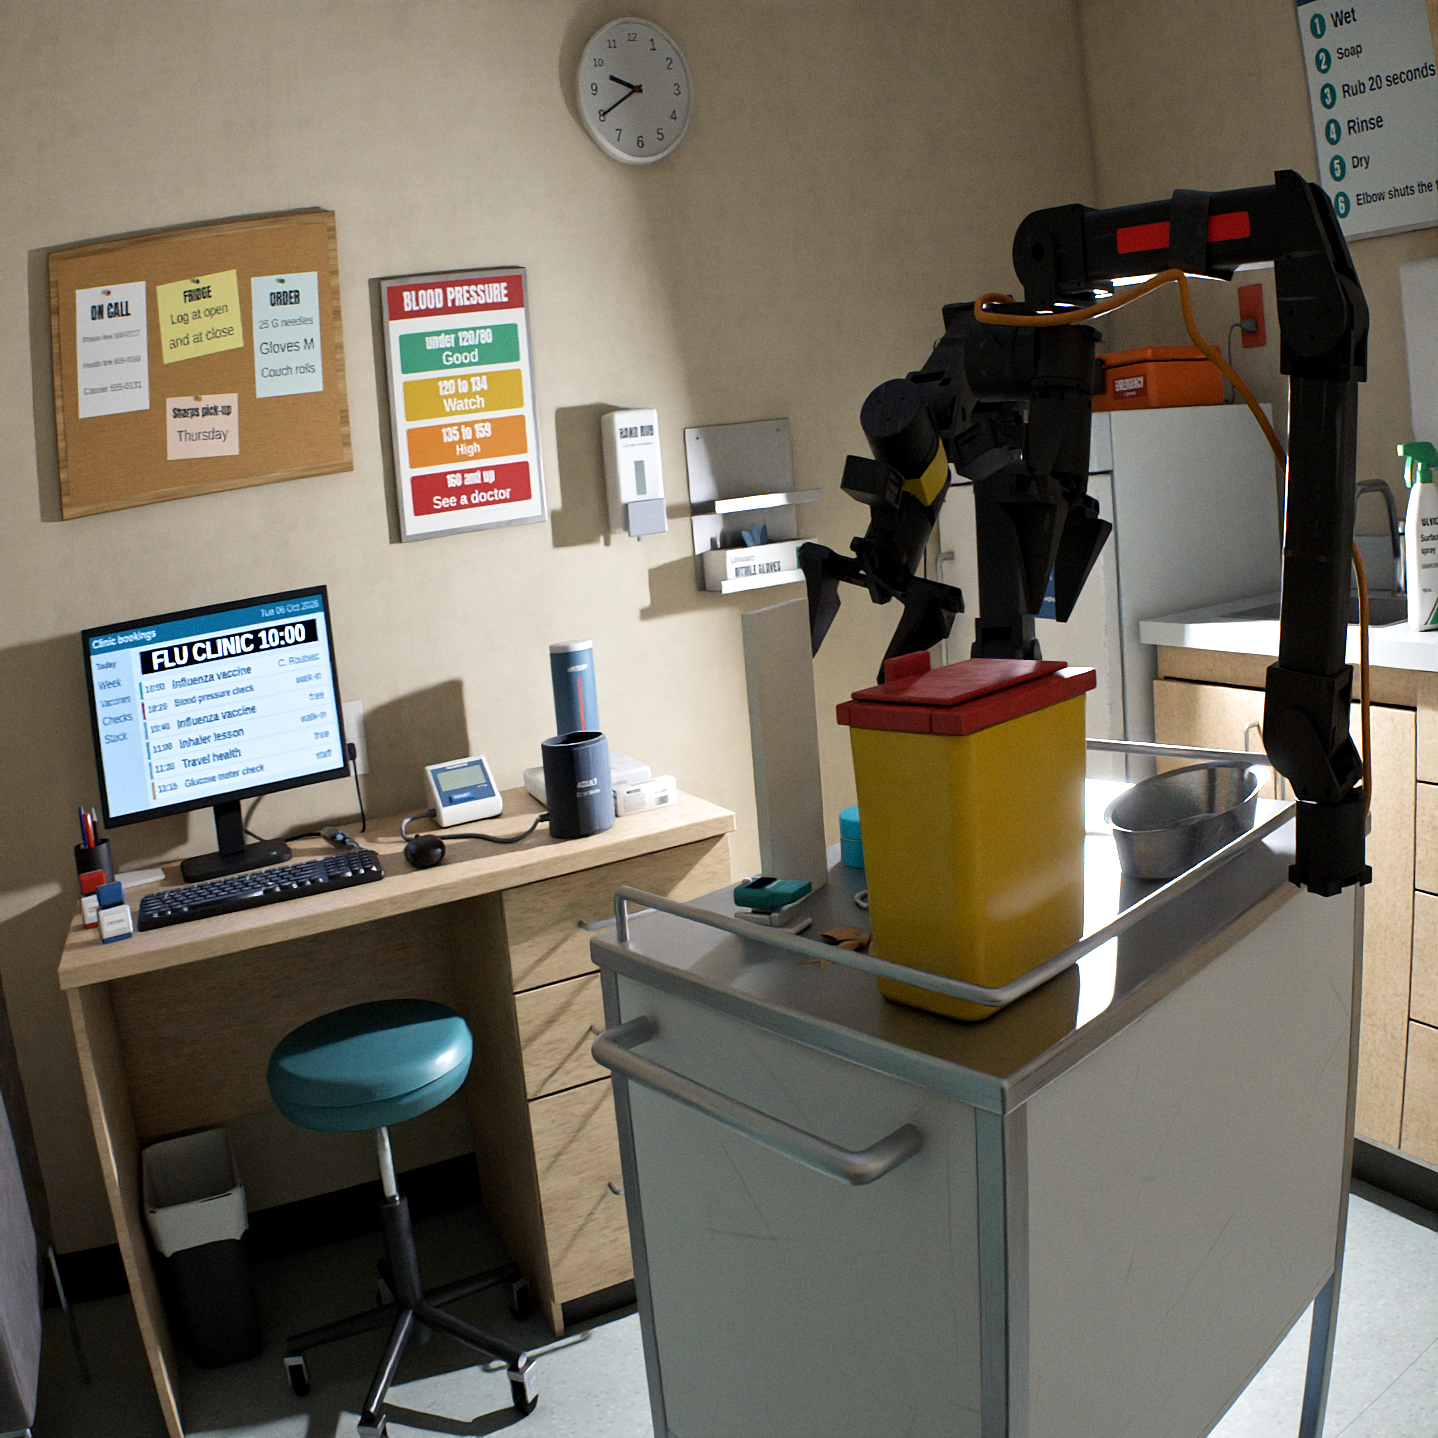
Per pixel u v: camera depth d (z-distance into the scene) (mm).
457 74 2498
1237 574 2716
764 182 2829
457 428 2549
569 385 2664
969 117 3069
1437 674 1887
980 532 1447
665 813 2281
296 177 2370
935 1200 786
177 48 2230
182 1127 2342
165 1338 2008
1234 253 892
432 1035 1984
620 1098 1079
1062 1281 785
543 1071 2122
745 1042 925
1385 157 2358
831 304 2928
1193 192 910
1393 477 2512
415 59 2455
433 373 2518
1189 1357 924
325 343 2410
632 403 2729
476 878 2028
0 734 2188
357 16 2391
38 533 2198
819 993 889
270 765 2289
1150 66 2996
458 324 2533
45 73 2108
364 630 2509
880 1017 834
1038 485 988
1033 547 1023
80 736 2264
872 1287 847
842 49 2894
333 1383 2074
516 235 2586
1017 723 798
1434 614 1978
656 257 2728
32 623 2205
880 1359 851
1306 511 883
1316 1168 1072
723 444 2826
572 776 2169
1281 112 2627
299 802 2473
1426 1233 1976
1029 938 824
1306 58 2505
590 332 2675
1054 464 1021
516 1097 2181
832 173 2905
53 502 2207
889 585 1160
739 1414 1008
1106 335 3312
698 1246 1018
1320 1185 1084
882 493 1096
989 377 1070
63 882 2264
